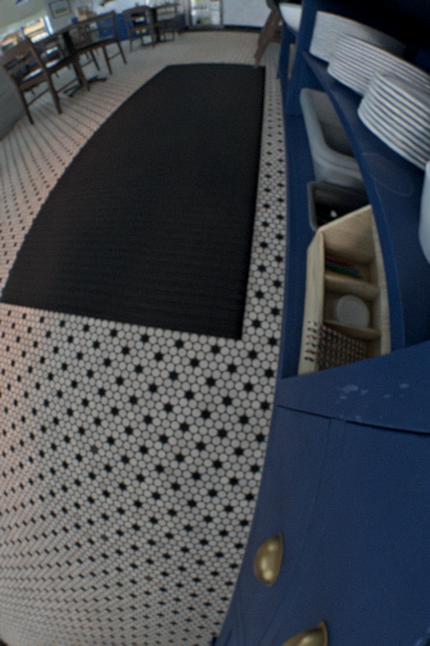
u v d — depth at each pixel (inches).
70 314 24.99
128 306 25.12
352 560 3.71
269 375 23.32
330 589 3.70
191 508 19.77
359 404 6.39
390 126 6.89
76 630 10.97
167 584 16.62
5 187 33.70
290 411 13.64
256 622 6.41
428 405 3.51
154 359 23.84
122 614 14.14
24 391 22.75
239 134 33.42
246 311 25.05
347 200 20.58
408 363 4.47
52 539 17.48
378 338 16.75
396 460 3.99
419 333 5.79
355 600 2.56
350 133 8.95
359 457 5.57
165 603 15.50
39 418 21.96
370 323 18.53
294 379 14.10
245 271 26.01
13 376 23.20
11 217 30.54
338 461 6.72
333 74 10.21
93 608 13.96
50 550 16.84
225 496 20.14
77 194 30.31
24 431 21.42
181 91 40.26
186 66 48.20
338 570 3.96
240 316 24.68
